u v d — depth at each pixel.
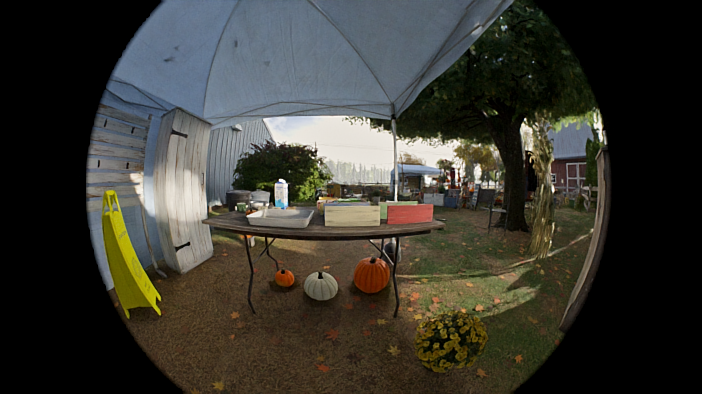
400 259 1.627
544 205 0.754
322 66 1.220
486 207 4.590
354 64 1.232
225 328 0.443
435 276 1.225
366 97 1.629
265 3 0.459
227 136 4.488
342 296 1.064
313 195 4.880
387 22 0.620
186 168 0.958
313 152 4.162
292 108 1.595
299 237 0.707
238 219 0.762
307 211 0.961
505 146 2.097
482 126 3.334
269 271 1.325
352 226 0.778
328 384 0.266
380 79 1.399
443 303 0.810
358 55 1.148
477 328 0.260
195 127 1.005
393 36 0.743
